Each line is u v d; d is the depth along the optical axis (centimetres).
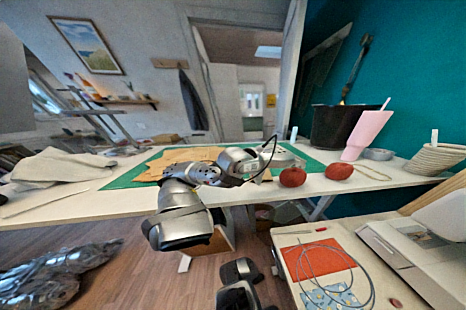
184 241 15.0
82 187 40.1
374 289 30.4
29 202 33.7
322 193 38.6
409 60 58.3
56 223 29.3
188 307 80.5
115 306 80.9
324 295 29.6
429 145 42.7
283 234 44.0
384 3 63.3
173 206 18.4
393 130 68.6
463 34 44.6
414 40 55.8
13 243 118.9
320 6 99.7
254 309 31.5
